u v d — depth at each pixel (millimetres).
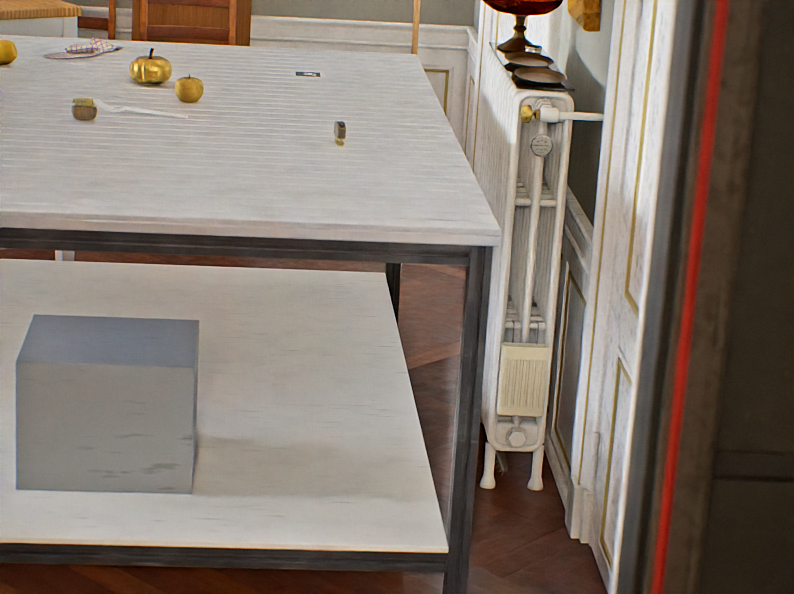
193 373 3656
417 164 3845
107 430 3678
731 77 1997
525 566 4047
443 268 6280
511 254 4576
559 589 3947
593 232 4064
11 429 4012
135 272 5205
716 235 2049
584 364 4143
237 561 3539
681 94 2030
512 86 4286
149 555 3533
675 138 2051
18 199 3373
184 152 3822
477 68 6648
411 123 4248
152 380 3654
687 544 2157
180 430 3689
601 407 4086
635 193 3795
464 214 3465
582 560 4094
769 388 2120
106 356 3681
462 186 3681
